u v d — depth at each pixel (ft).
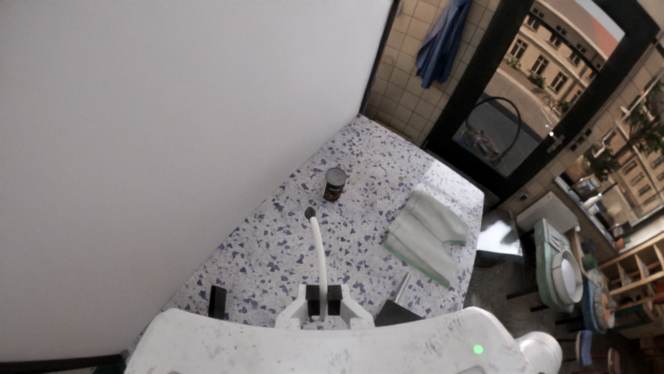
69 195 0.377
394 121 6.096
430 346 0.237
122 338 0.793
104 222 0.580
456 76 4.171
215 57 0.772
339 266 1.871
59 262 0.345
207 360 0.189
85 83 0.310
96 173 0.483
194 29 0.584
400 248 2.018
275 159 1.890
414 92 5.120
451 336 0.247
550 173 3.884
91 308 0.526
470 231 2.359
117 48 0.356
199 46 0.660
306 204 2.206
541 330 3.331
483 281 4.324
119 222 0.670
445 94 4.656
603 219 3.314
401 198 2.479
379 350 0.242
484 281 4.326
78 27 0.194
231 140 1.232
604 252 3.272
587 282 2.940
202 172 1.134
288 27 1.028
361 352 0.240
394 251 2.028
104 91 0.393
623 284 2.106
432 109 5.151
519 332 3.370
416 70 4.665
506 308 3.846
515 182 4.750
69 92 0.268
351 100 2.701
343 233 2.085
